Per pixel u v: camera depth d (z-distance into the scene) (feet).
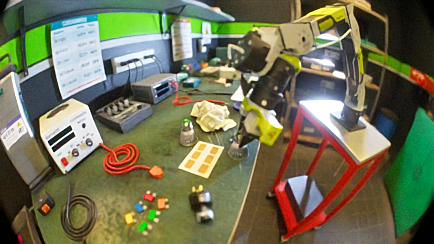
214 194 0.787
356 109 1.210
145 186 0.814
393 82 2.885
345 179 0.993
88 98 1.620
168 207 0.687
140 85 1.887
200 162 1.025
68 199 0.513
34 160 0.471
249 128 0.819
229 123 1.461
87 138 0.964
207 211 0.615
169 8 2.458
